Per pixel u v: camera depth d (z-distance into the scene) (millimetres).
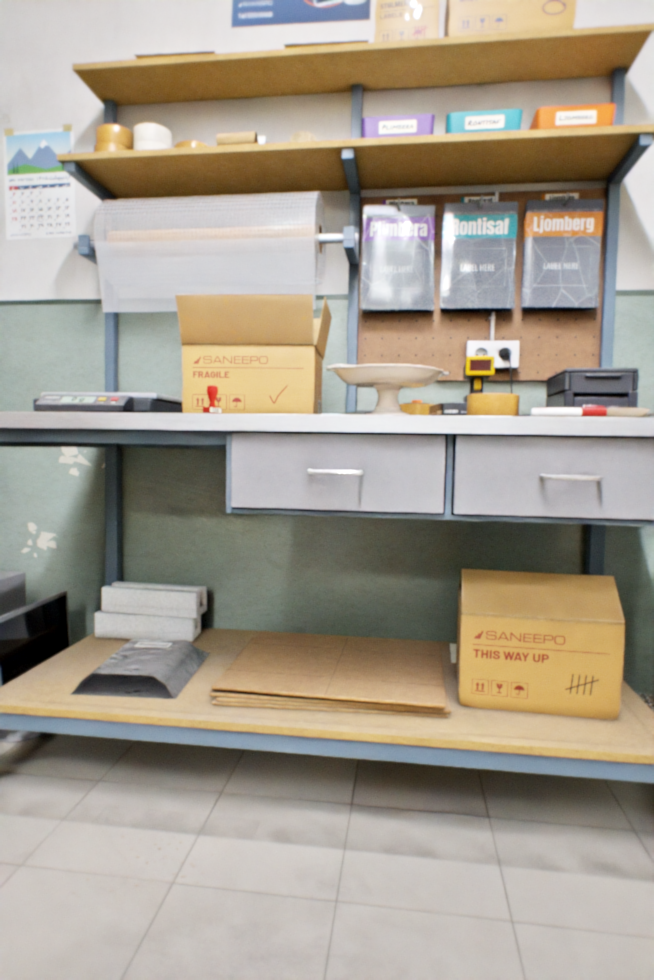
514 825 1317
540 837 1278
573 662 1343
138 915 1048
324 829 1292
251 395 1387
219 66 1709
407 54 1643
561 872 1172
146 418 1242
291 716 1330
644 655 1814
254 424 1214
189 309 1346
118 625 1839
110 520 1960
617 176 1660
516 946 996
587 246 1692
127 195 1903
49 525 2043
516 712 1369
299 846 1236
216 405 1396
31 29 1950
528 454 1163
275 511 1251
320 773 1514
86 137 1947
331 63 1687
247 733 1298
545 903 1092
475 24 1593
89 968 940
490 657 1375
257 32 1857
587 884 1141
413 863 1191
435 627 1892
